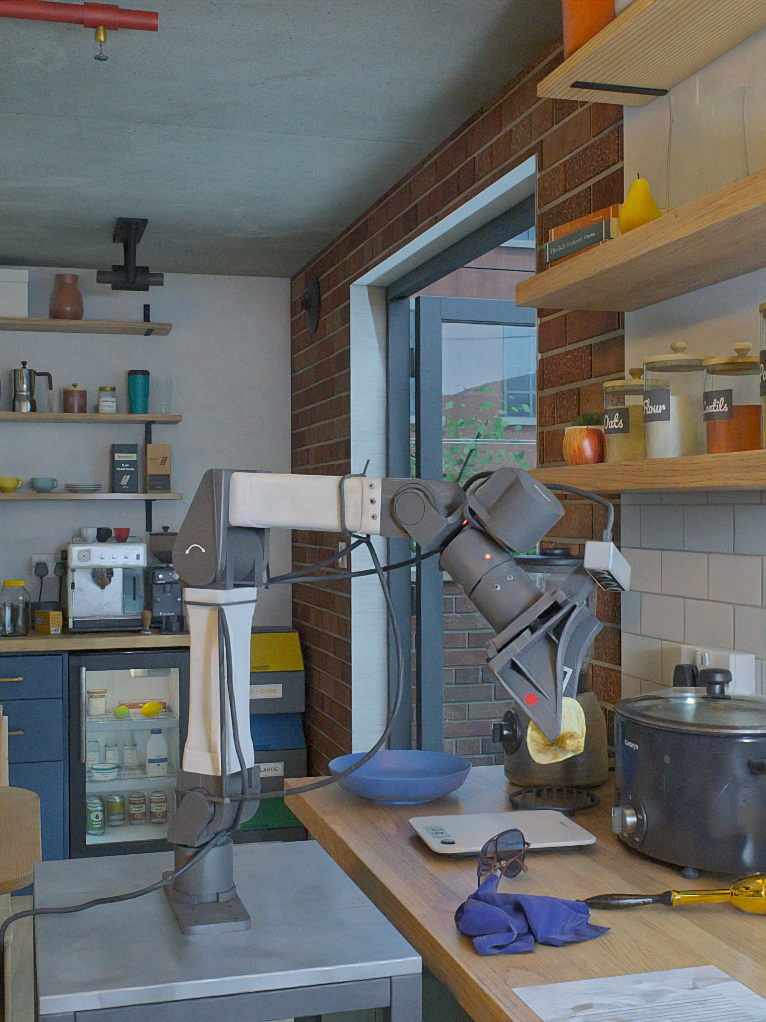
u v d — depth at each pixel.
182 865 1.330
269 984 1.150
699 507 1.976
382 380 4.191
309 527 1.266
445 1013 1.394
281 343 5.121
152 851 4.500
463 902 1.418
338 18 2.414
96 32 2.231
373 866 1.563
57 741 4.385
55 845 4.383
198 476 5.030
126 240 4.328
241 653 1.330
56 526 4.880
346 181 3.619
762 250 1.684
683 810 1.505
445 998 1.393
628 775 1.594
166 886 1.388
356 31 2.480
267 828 4.707
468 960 1.235
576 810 1.848
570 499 2.480
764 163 1.813
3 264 4.811
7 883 2.060
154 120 3.042
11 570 4.835
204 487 1.297
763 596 1.804
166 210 3.958
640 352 2.187
